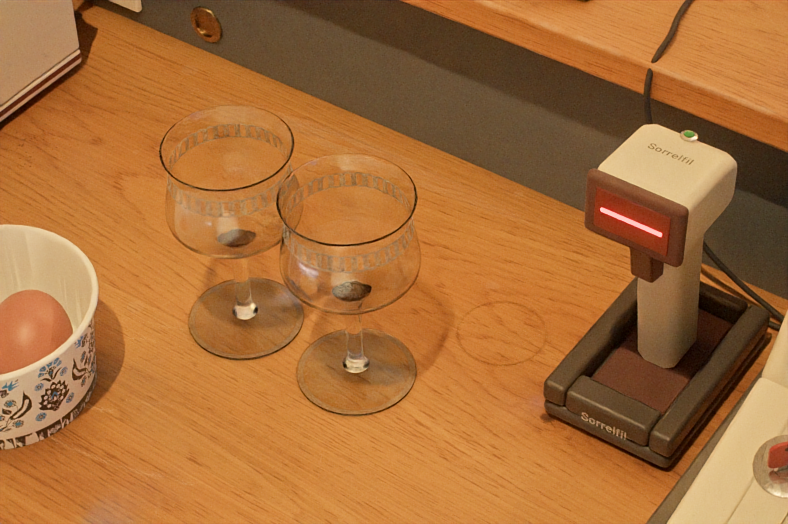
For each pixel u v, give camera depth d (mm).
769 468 885
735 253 1220
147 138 1365
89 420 1147
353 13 1312
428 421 1141
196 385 1169
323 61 1366
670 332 1110
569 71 1214
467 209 1295
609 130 1225
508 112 1275
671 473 1103
